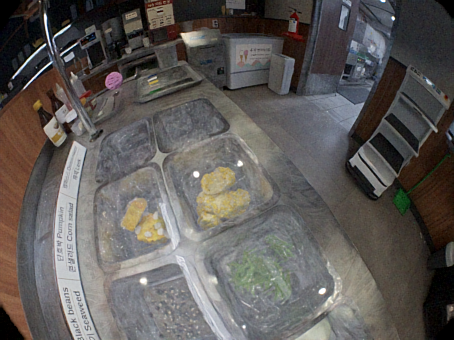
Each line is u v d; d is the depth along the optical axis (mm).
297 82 2074
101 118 361
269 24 1838
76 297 92
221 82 2041
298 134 1592
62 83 173
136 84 498
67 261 121
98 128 362
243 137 307
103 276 141
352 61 2530
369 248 811
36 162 213
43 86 233
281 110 1876
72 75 381
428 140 592
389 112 832
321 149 1459
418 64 395
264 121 1721
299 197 226
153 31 1282
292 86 2209
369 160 984
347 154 1420
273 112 1841
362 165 1060
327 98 2215
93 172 260
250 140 302
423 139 559
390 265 657
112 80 495
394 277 570
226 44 1643
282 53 2011
